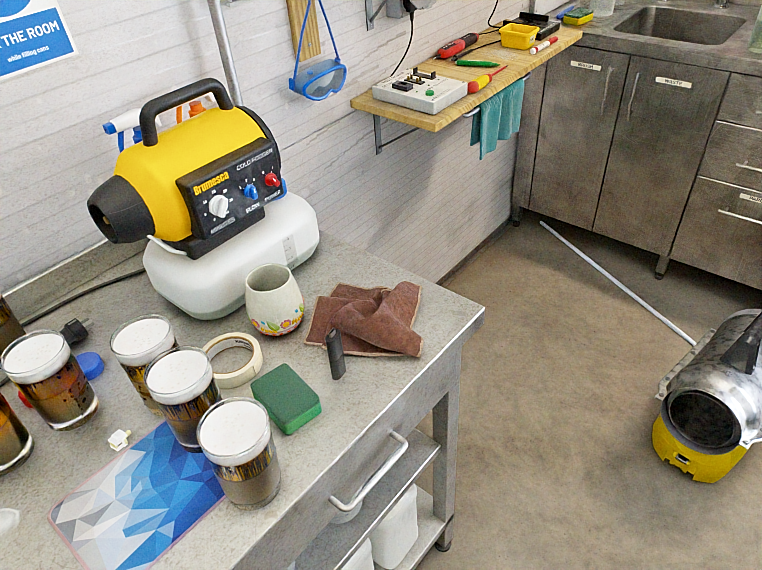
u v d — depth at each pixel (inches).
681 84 71.91
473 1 69.17
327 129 58.18
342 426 31.42
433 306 38.32
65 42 36.41
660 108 75.14
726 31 78.88
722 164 73.88
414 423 37.55
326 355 35.54
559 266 94.39
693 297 86.78
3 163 36.44
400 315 36.47
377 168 67.29
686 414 62.73
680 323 82.84
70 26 36.36
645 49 72.17
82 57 37.62
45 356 29.89
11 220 38.14
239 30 45.90
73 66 37.41
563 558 58.76
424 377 34.67
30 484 29.90
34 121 36.89
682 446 62.09
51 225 40.33
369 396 32.88
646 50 72.16
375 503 43.75
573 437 69.55
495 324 85.10
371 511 43.28
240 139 34.76
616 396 73.76
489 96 59.04
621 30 79.52
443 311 37.88
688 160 76.40
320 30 52.40
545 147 89.56
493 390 75.77
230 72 44.06
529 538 60.54
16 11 33.75
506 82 60.68
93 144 40.40
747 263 78.70
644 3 84.04
